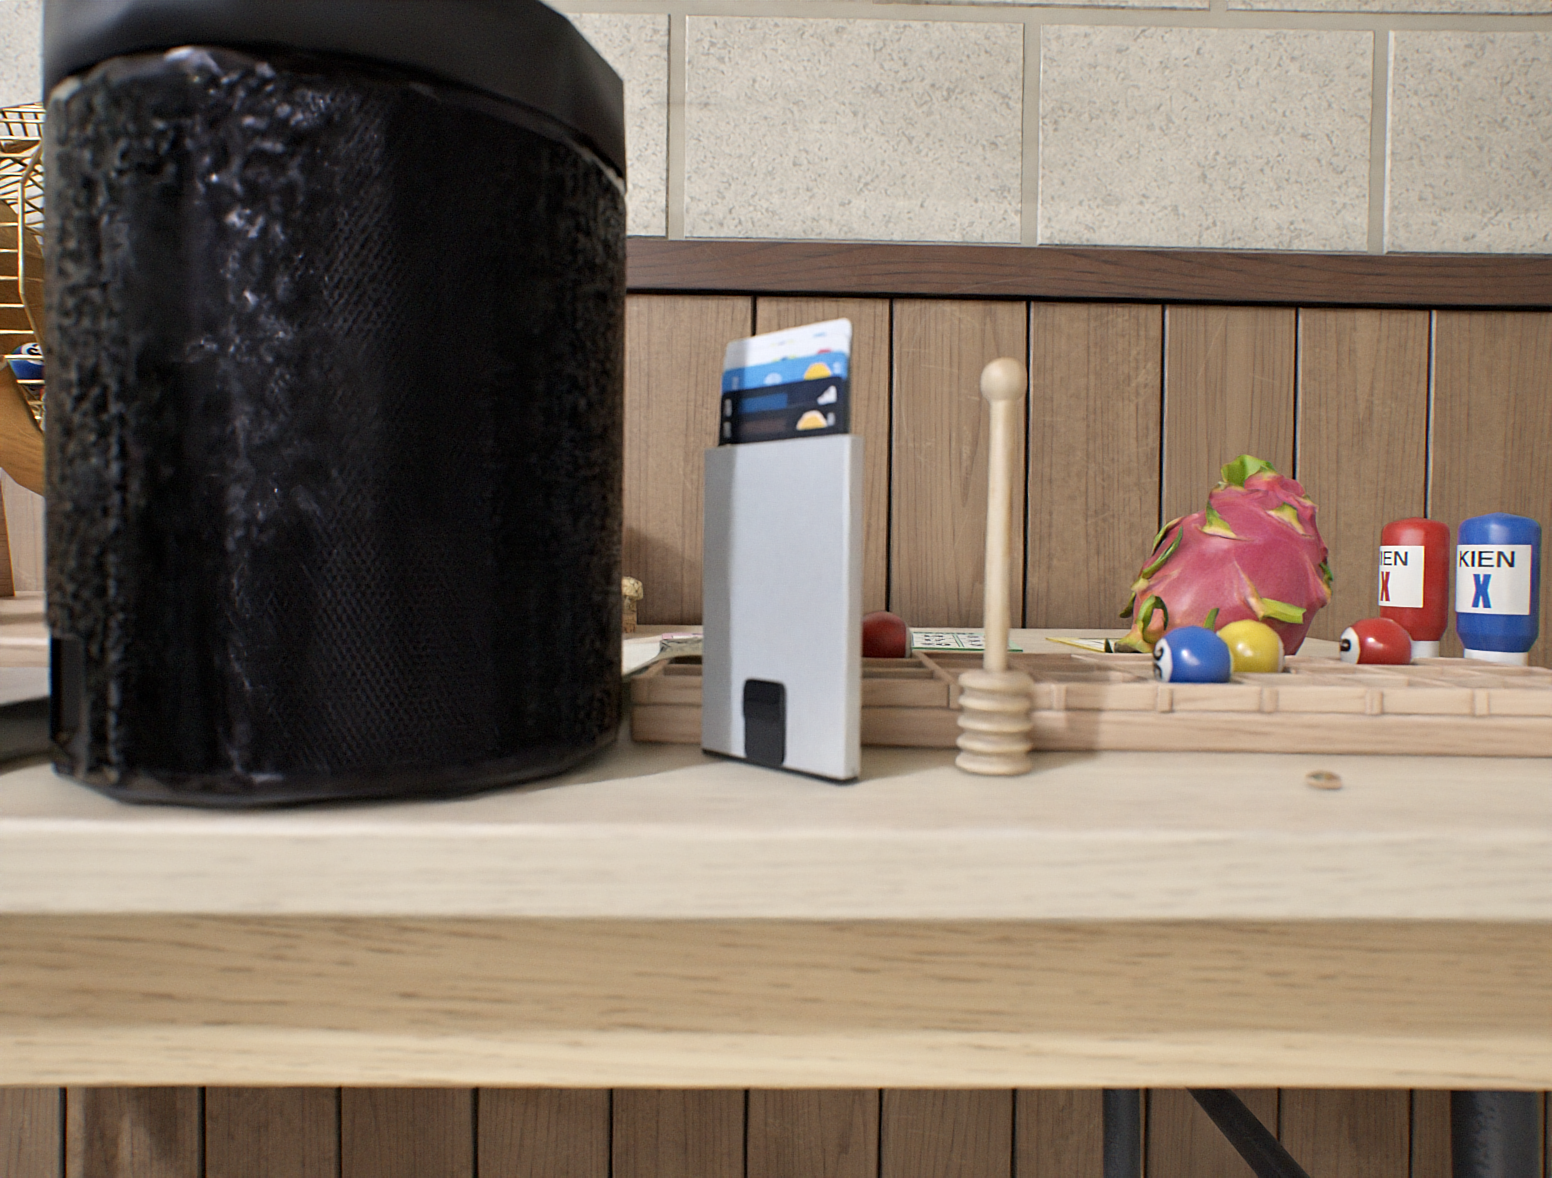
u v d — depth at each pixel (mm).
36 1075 244
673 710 303
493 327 231
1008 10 834
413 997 245
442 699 226
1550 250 845
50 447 232
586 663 262
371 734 219
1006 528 269
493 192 230
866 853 212
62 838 209
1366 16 840
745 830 213
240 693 212
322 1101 833
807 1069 247
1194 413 834
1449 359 837
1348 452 838
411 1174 835
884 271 816
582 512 257
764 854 212
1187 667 306
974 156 835
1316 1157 850
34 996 243
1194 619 414
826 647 254
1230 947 249
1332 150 841
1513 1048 251
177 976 244
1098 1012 248
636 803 231
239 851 209
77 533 221
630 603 725
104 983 243
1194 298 823
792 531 262
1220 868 214
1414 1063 250
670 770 267
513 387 236
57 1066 244
